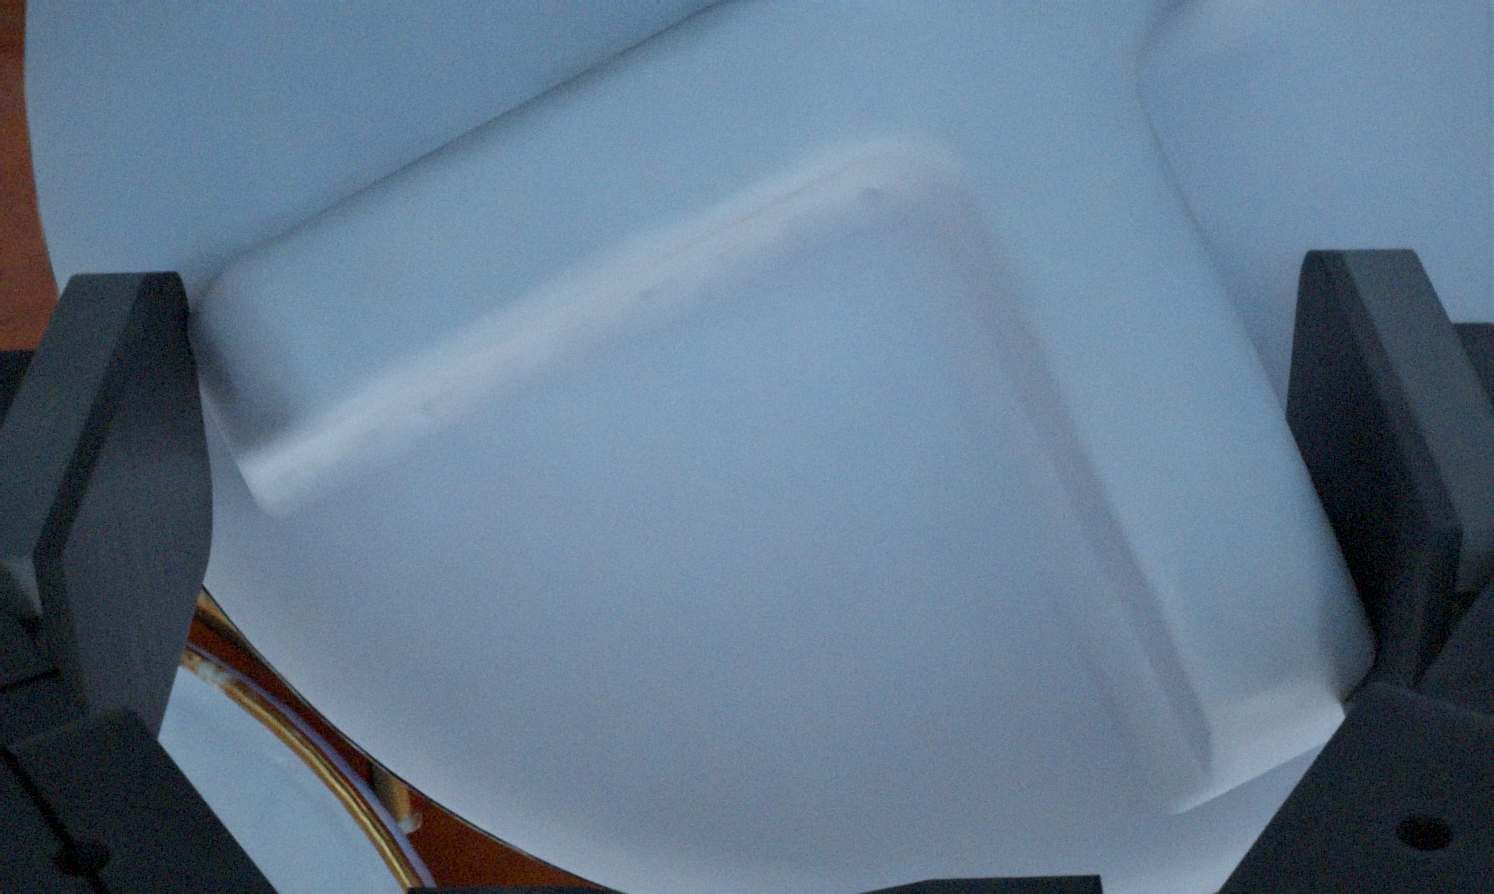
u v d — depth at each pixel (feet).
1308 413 0.564
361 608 0.611
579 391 0.606
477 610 0.611
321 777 1.636
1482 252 0.600
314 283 0.491
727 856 0.616
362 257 0.487
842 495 0.607
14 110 1.874
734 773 0.613
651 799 0.614
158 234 0.604
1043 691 0.611
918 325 0.604
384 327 0.489
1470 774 0.368
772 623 0.610
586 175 0.475
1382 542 0.499
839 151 0.470
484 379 0.604
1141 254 0.472
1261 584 0.490
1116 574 0.563
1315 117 0.598
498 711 0.613
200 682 1.727
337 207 0.490
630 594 0.610
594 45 0.599
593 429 0.607
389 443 0.607
